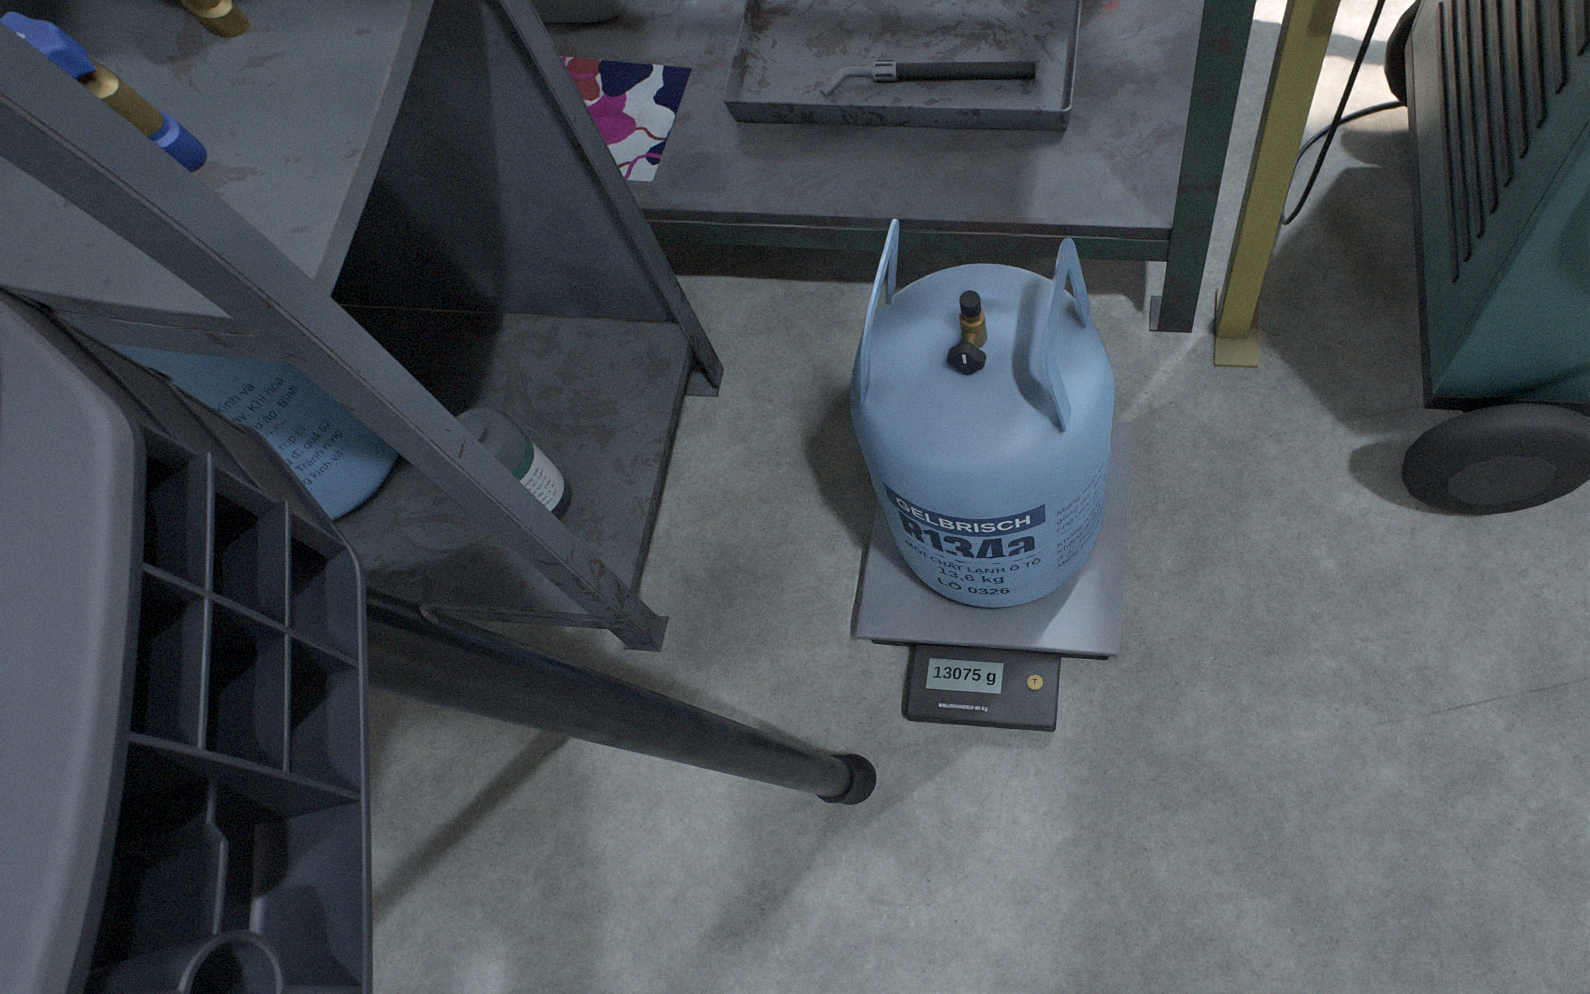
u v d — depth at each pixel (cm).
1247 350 129.9
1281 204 109.0
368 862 30.7
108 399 26.9
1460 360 102.7
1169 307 127.6
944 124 122.1
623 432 119.0
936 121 121.7
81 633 24.0
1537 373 103.5
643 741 62.8
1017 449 84.3
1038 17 128.1
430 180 105.9
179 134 67.1
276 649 29.7
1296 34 90.5
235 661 29.6
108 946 26.1
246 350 67.2
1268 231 112.9
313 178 68.0
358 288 124.4
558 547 95.3
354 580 33.9
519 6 84.3
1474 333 98.6
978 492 86.3
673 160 123.2
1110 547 116.0
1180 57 125.0
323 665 32.1
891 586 115.6
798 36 129.0
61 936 21.9
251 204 67.3
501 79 93.0
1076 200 118.0
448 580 113.2
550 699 52.0
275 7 73.0
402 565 114.2
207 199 58.0
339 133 69.3
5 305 27.9
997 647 113.0
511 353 123.8
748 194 120.8
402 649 41.5
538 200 106.9
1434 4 118.6
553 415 120.3
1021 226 117.7
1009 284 88.7
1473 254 99.1
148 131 66.2
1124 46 126.2
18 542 24.9
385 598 41.1
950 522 91.0
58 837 22.4
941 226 118.9
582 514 115.4
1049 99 123.2
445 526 115.7
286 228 66.6
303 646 30.7
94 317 66.3
